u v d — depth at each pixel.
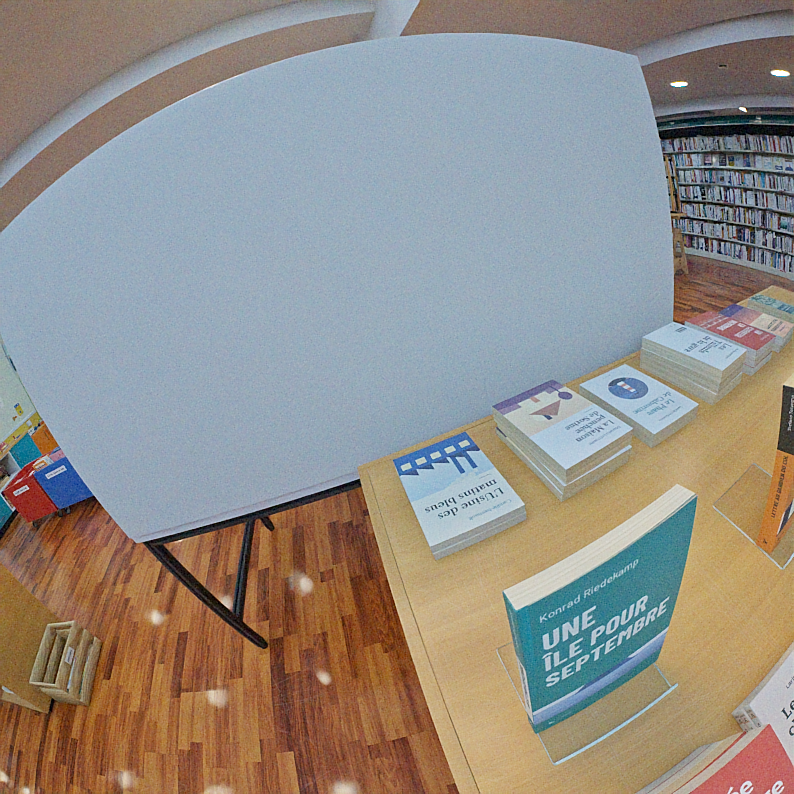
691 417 0.482
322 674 0.978
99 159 0.376
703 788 0.057
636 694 0.207
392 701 0.851
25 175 1.097
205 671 1.016
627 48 1.413
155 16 0.719
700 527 0.328
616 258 0.661
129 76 1.032
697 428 0.467
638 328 0.758
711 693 0.163
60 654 0.954
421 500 0.504
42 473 2.107
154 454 0.652
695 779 0.073
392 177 0.521
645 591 0.179
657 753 0.143
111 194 0.415
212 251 0.514
